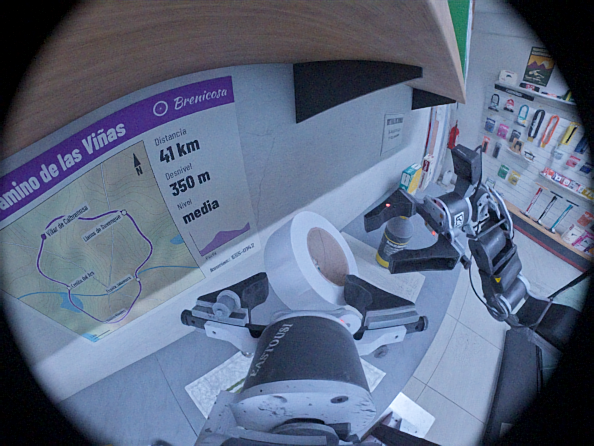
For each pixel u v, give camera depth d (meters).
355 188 0.561
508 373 0.406
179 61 0.090
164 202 0.220
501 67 0.968
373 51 0.109
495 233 0.178
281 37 0.085
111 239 0.176
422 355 0.272
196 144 0.217
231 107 0.223
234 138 0.250
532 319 0.102
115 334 0.208
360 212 0.669
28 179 0.066
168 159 0.199
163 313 0.286
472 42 1.078
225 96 0.209
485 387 0.472
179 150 0.205
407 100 0.575
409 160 0.868
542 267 0.943
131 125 0.145
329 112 0.347
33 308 0.083
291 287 0.177
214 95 0.198
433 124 1.768
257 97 0.241
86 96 0.057
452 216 0.190
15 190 0.057
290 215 0.413
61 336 0.119
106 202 0.156
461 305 1.050
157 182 0.201
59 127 0.074
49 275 0.103
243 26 0.057
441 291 0.387
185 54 0.079
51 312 0.106
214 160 0.246
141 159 0.173
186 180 0.230
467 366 0.647
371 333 0.100
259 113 0.257
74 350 0.138
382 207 0.255
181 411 0.194
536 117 0.845
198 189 0.249
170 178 0.212
